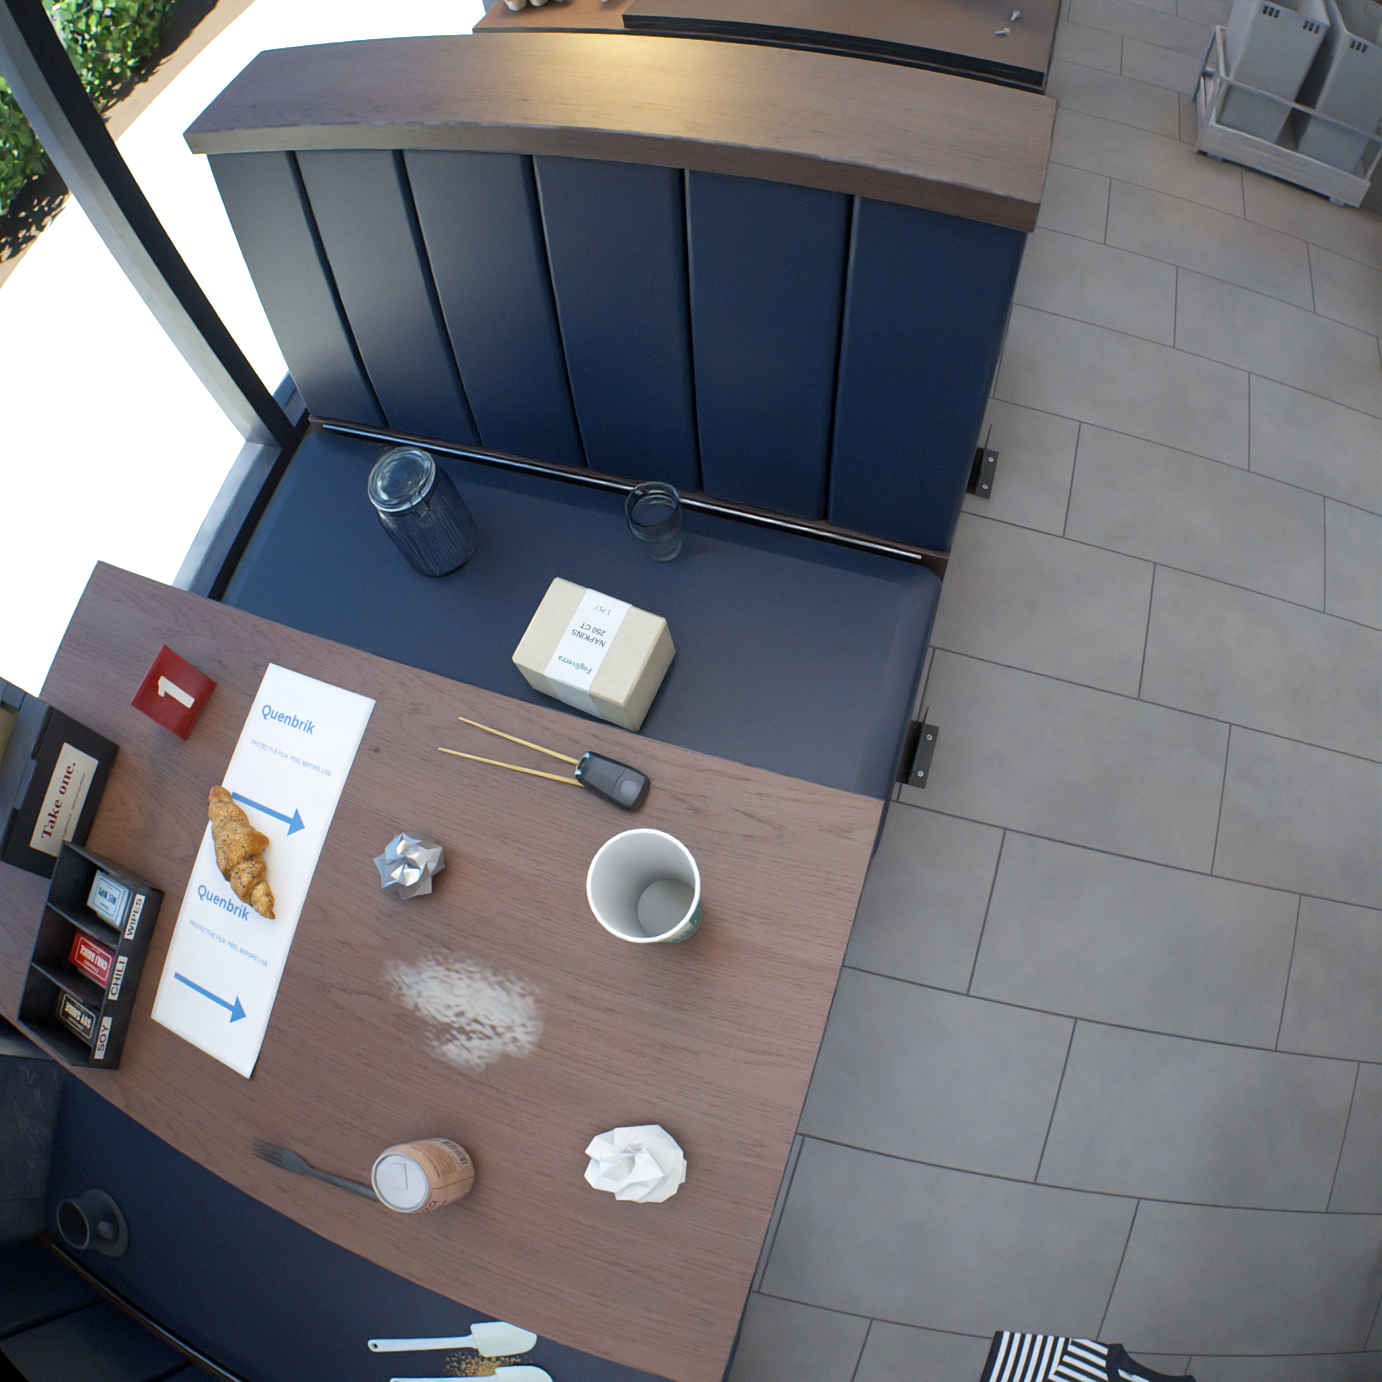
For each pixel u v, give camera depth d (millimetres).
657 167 927
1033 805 1697
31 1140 937
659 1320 719
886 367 1095
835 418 1192
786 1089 816
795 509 1366
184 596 1003
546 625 1206
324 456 1437
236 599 1333
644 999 846
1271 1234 1365
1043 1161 1444
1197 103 2527
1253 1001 1547
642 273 1059
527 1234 749
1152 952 1589
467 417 1372
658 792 925
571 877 890
